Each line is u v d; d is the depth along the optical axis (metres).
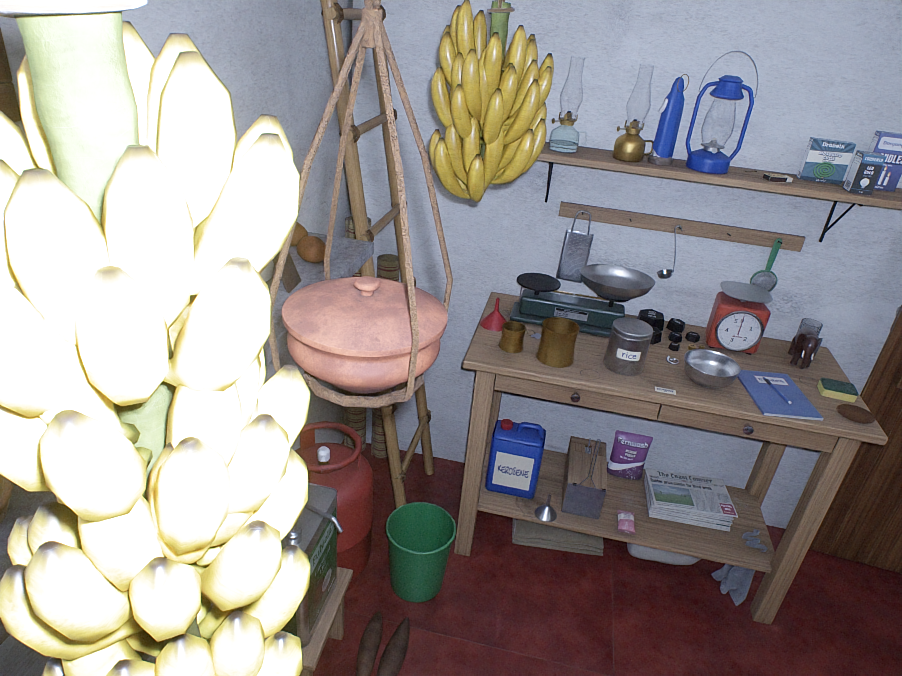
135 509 0.277
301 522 1.566
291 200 0.263
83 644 0.324
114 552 0.273
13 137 0.282
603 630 2.096
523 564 2.313
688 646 2.072
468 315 2.452
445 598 2.152
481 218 2.264
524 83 1.203
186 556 0.304
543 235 2.246
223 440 0.277
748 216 2.076
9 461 0.247
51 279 0.213
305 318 0.623
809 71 1.857
